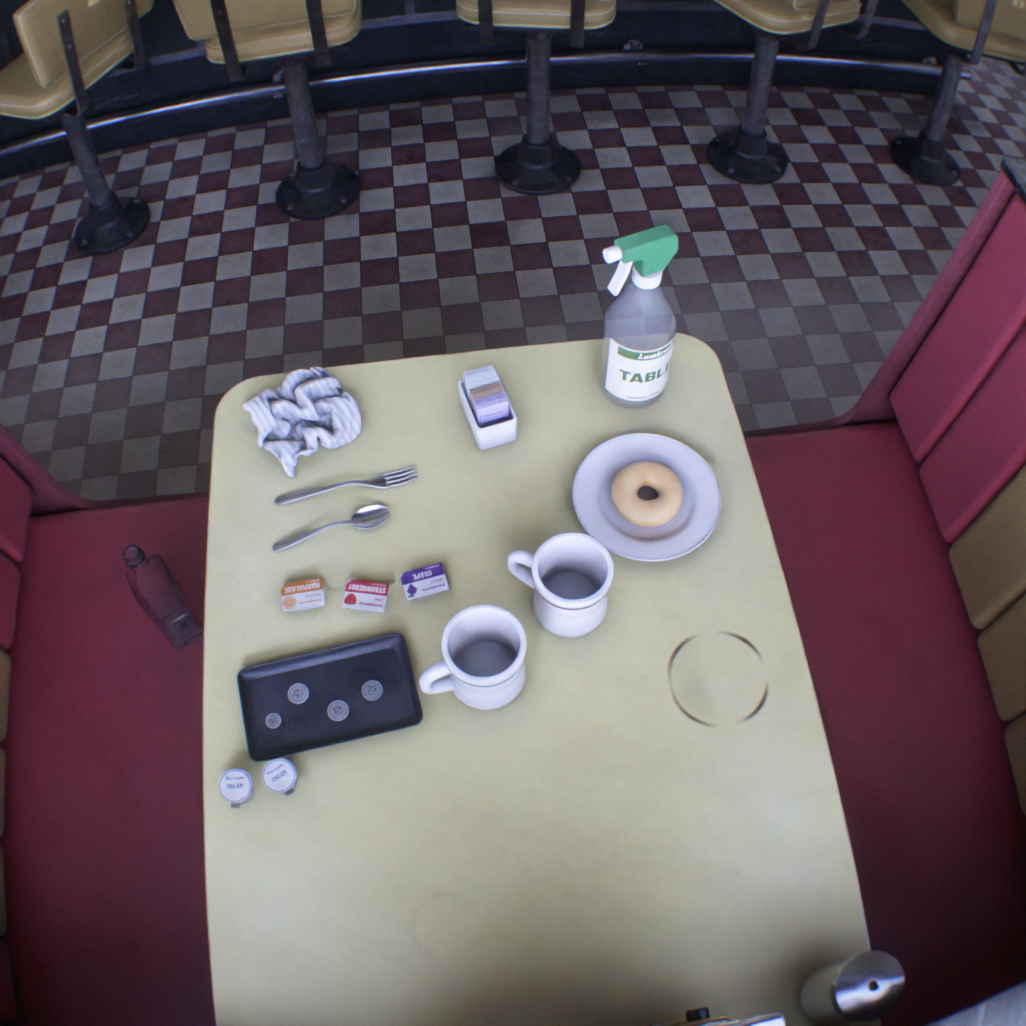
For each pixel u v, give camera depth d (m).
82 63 1.984
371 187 2.625
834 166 2.682
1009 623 1.222
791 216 2.550
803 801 0.980
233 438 1.244
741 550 1.145
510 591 1.121
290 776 0.978
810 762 1.003
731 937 0.905
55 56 1.783
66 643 1.401
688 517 1.157
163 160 2.750
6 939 1.140
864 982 0.742
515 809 0.986
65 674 1.373
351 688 1.056
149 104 2.677
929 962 1.119
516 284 2.406
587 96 2.856
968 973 1.100
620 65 2.811
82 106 1.969
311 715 1.040
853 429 1.595
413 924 0.921
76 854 1.223
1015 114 2.943
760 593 1.114
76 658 1.387
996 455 1.249
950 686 1.341
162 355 2.310
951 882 1.180
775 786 0.990
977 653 1.368
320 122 2.810
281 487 1.202
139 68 2.545
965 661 1.362
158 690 1.362
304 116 2.353
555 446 1.228
